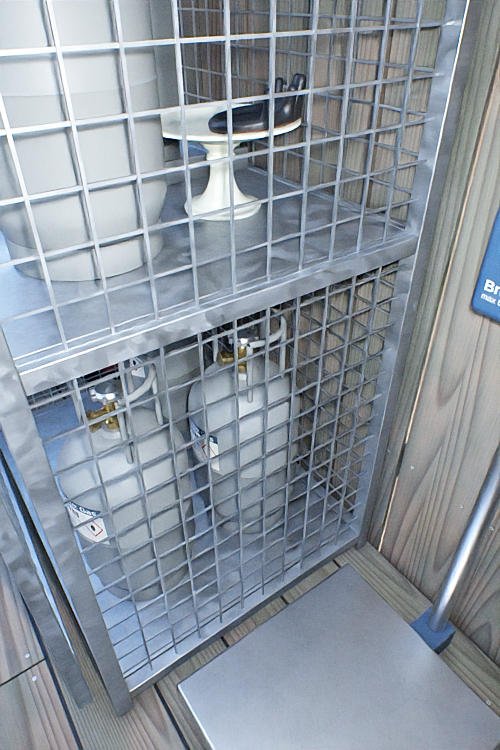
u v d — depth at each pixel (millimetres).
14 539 618
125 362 884
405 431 973
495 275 592
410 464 993
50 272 622
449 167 705
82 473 838
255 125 693
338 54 791
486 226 691
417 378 897
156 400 869
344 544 1138
